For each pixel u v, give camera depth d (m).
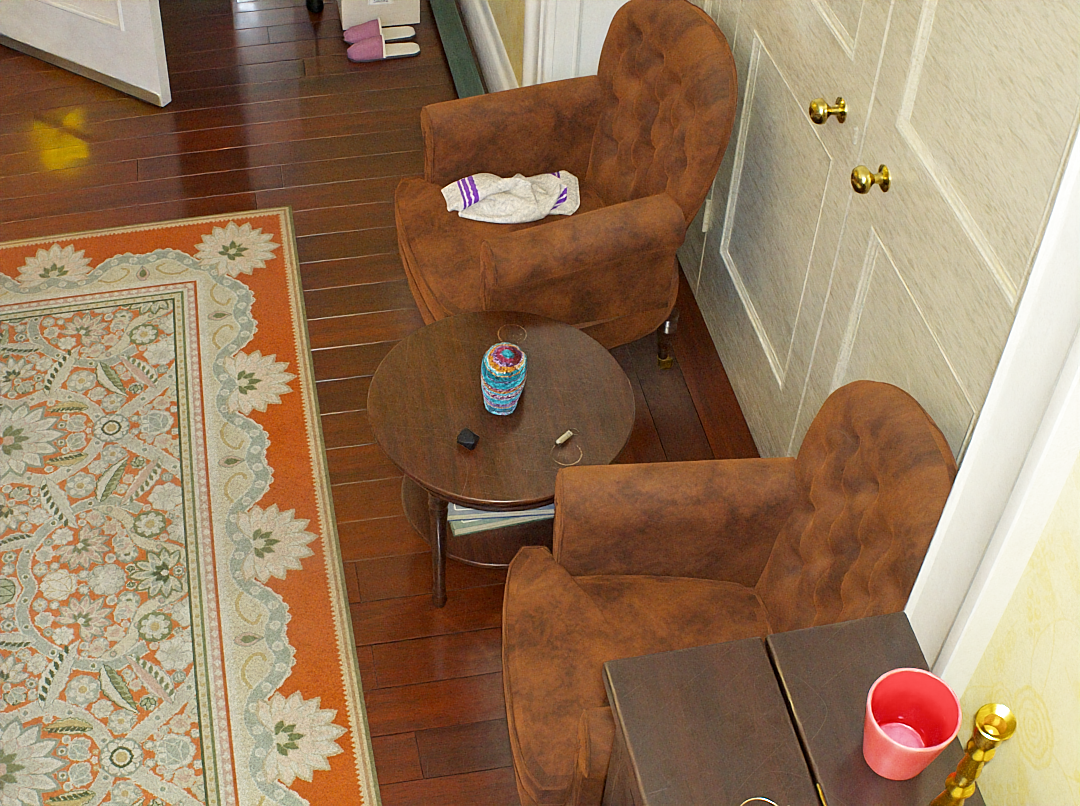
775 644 1.689
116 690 3.039
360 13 4.841
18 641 3.112
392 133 4.458
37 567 3.258
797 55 2.968
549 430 2.976
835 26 2.756
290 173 4.306
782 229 3.244
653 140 3.392
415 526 3.162
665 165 3.319
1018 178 2.158
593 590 2.792
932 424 2.413
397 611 3.223
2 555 3.276
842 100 2.760
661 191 3.373
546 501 2.932
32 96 4.585
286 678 3.083
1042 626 1.541
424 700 3.064
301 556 3.313
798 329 3.192
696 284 3.930
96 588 3.225
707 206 3.707
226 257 4.025
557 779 2.520
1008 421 1.548
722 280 3.697
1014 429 1.519
